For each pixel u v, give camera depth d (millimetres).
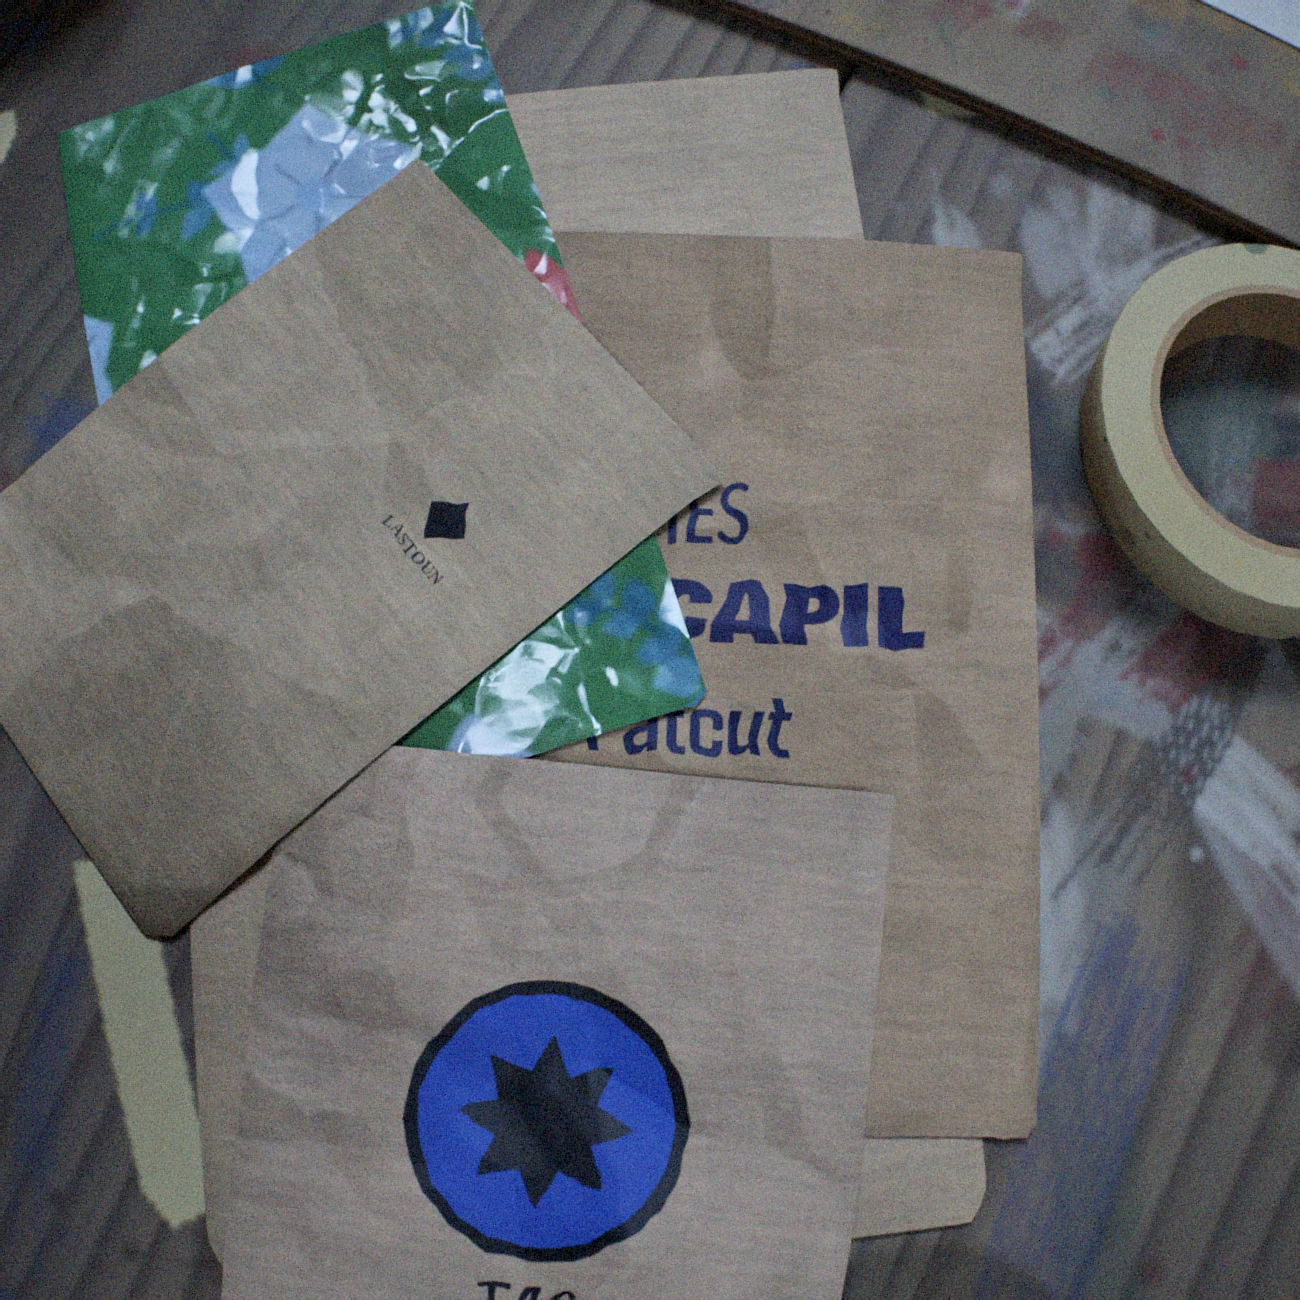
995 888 363
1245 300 383
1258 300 383
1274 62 418
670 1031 354
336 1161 348
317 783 369
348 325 404
